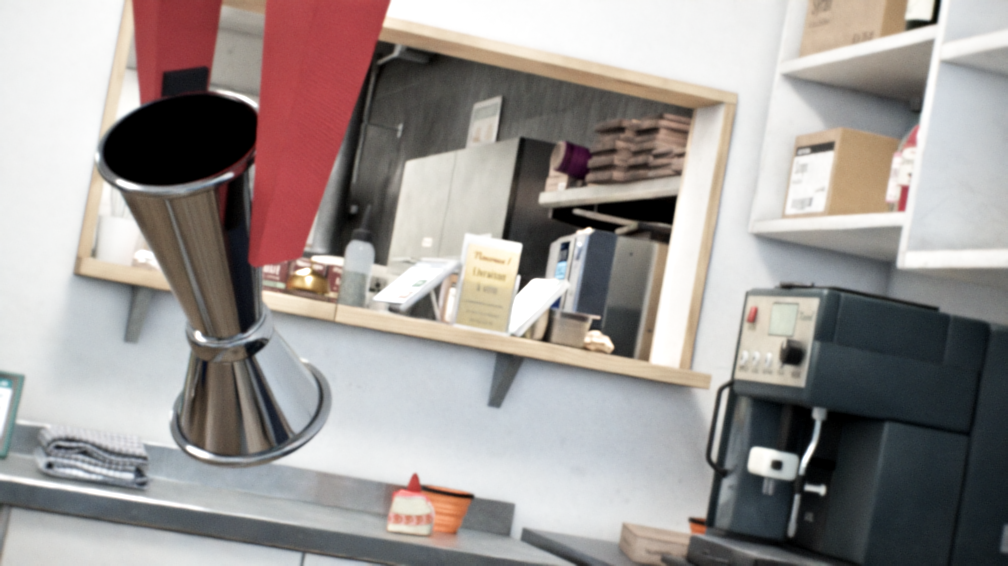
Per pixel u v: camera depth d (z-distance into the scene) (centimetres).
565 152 604.1
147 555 346.0
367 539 353.8
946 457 328.1
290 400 60.8
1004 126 303.0
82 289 391.2
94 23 391.4
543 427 413.2
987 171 302.3
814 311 324.4
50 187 389.6
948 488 328.2
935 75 300.5
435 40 409.3
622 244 441.4
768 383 337.1
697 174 428.8
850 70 401.9
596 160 571.2
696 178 428.9
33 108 388.8
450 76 947.2
